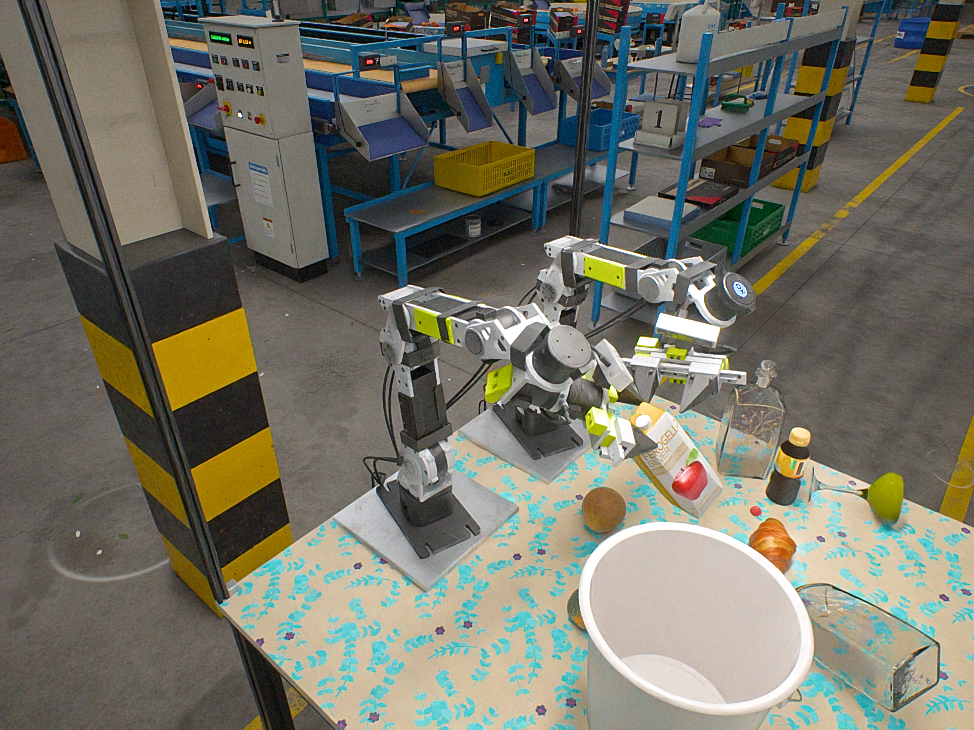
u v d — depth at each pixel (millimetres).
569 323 1337
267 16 6890
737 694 953
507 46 4737
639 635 1028
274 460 2044
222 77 3771
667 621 1012
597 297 3617
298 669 1028
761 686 885
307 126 3821
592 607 900
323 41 5284
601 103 7492
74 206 1492
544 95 5017
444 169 4395
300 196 3951
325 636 1077
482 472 1414
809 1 6723
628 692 774
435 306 993
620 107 3089
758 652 900
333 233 4376
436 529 1242
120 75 1474
